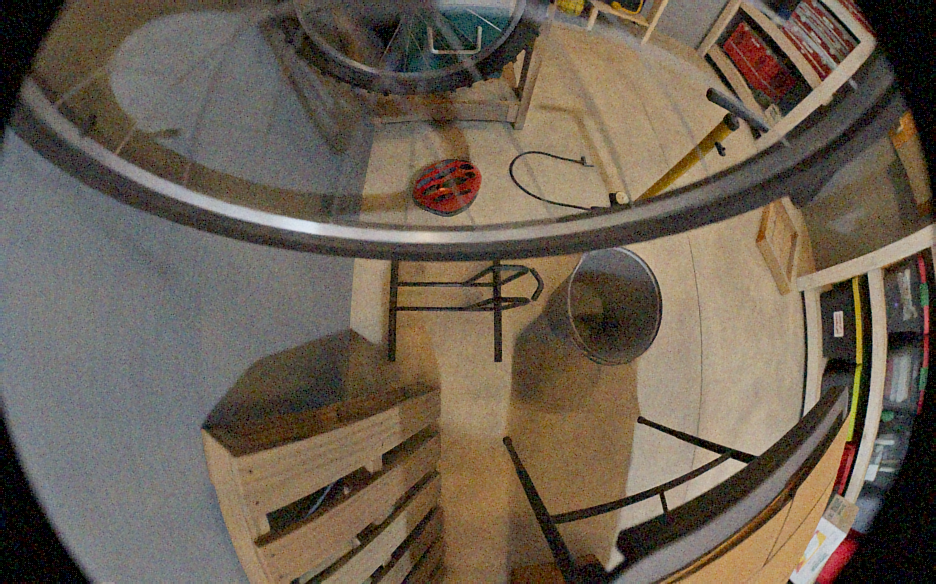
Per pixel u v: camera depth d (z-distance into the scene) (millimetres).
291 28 302
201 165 233
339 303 731
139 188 117
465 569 604
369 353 787
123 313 127
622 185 922
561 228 271
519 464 539
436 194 792
